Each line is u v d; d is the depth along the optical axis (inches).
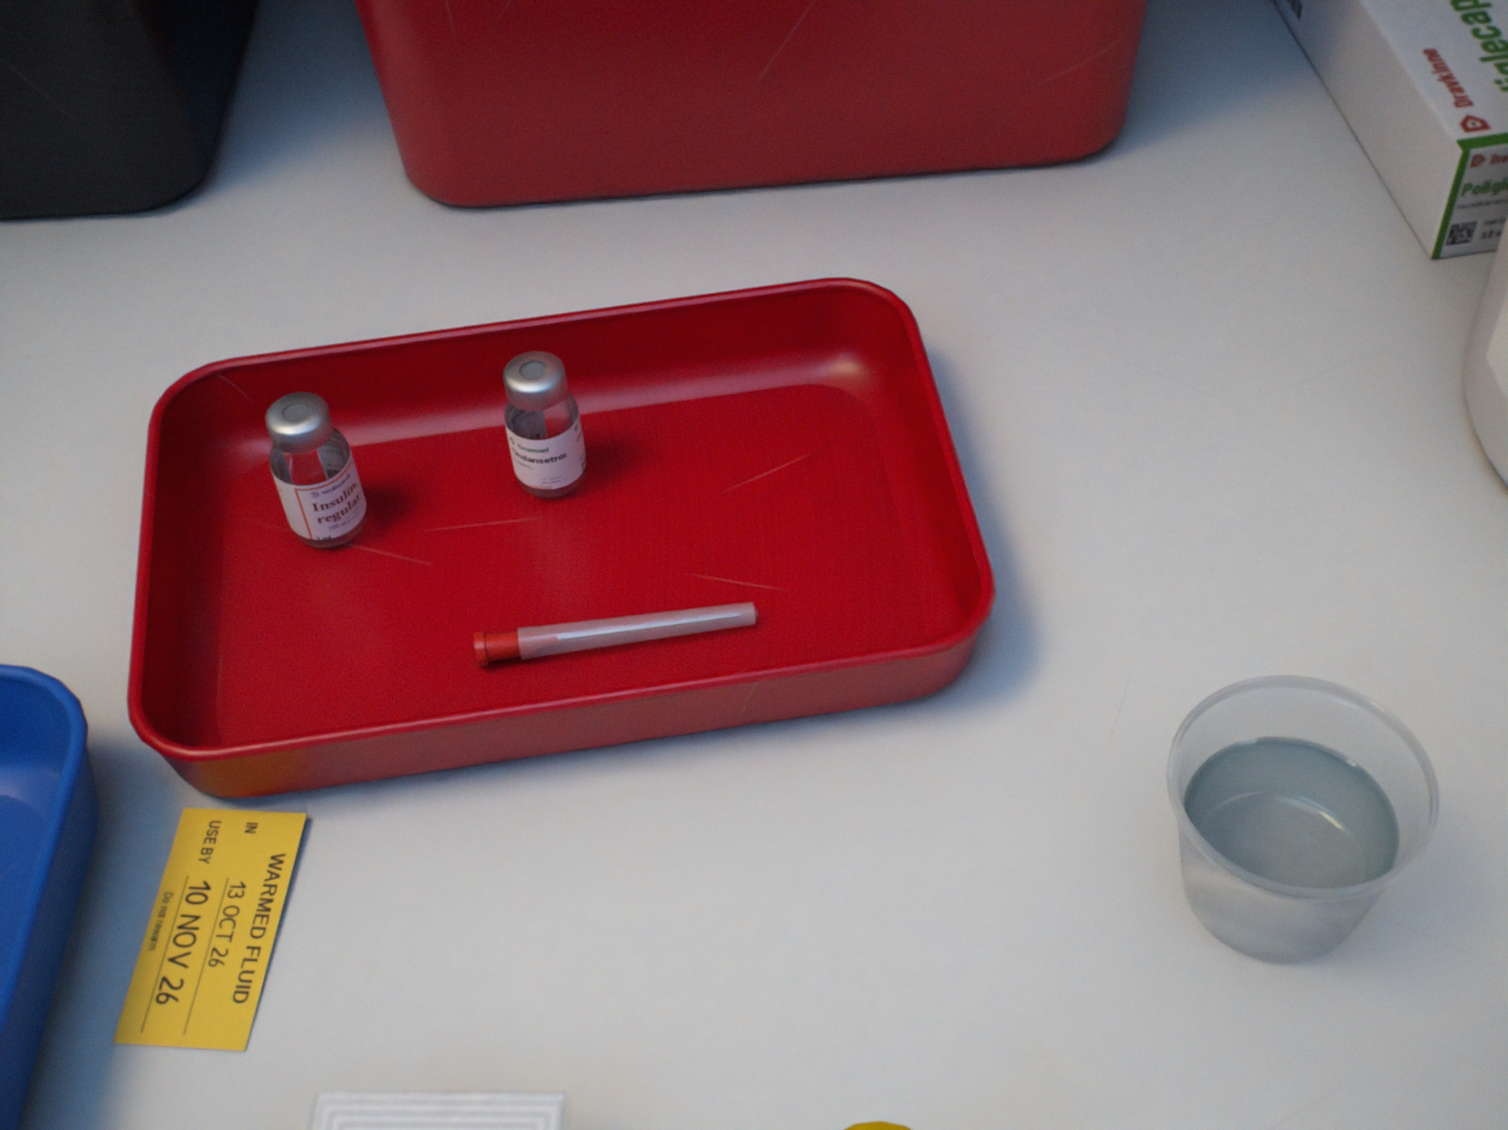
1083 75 19.28
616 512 17.27
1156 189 19.99
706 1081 13.82
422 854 15.18
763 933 14.58
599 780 15.55
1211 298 18.88
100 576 17.24
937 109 19.50
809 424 17.87
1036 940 14.42
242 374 17.60
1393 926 14.35
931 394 16.82
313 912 14.89
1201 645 16.13
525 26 18.44
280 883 14.98
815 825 15.18
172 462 17.18
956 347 18.61
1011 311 18.90
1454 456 17.37
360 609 16.69
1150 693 15.84
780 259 19.57
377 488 17.61
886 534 16.95
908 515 17.03
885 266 19.42
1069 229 19.65
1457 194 18.48
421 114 19.23
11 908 14.91
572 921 14.72
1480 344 17.13
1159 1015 13.98
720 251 19.69
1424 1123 13.36
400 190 20.59
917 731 15.71
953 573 16.30
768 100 19.29
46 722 15.32
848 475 17.43
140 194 20.20
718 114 19.38
